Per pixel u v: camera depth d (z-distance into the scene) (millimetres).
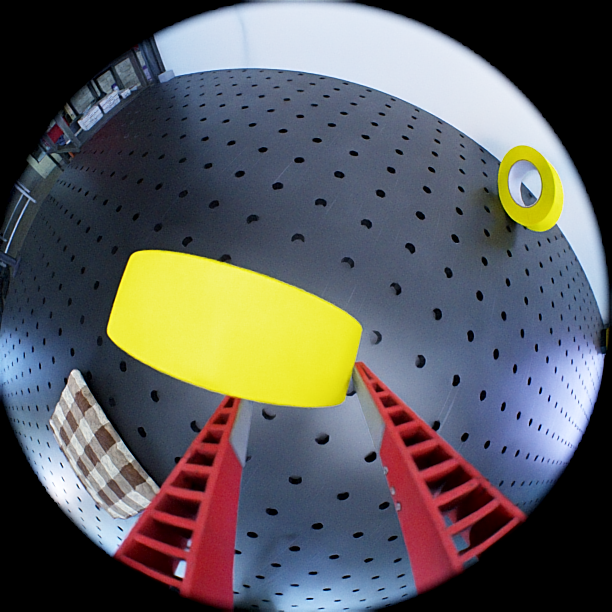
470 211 227
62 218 234
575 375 174
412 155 243
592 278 198
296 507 162
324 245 212
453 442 173
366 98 278
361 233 215
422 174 236
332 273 207
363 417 181
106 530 121
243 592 114
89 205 233
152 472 164
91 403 161
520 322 197
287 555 144
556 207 122
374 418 71
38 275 211
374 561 137
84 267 215
